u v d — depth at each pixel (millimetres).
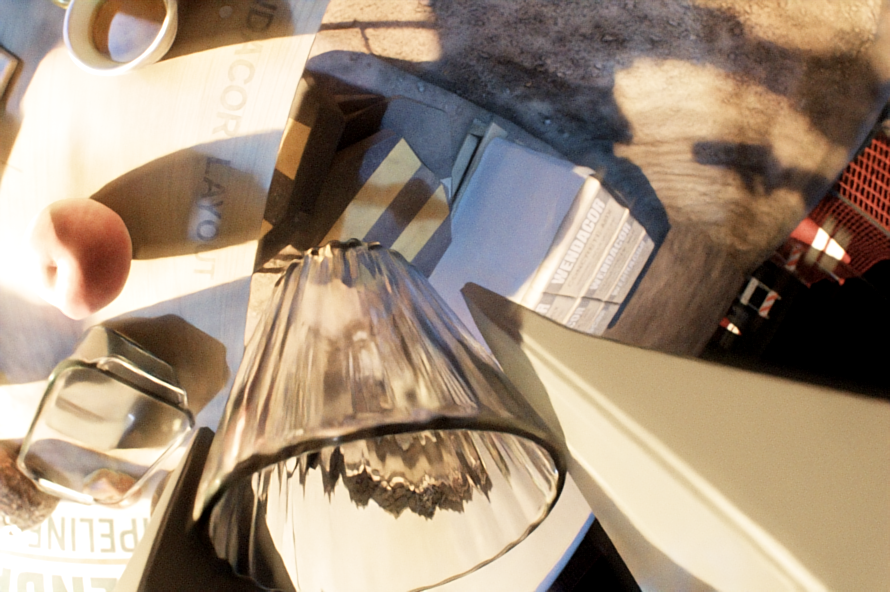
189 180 201
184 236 219
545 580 687
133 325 225
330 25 737
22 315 152
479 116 1223
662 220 2435
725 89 645
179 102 169
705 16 443
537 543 797
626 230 1145
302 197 576
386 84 974
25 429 178
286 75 199
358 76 915
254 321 1191
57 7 77
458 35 795
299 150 554
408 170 860
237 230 242
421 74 986
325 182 759
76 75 114
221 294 262
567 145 1504
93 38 95
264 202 243
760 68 457
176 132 179
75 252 124
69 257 121
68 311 130
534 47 794
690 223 2558
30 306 155
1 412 152
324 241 844
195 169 200
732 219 2009
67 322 184
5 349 146
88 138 141
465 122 1208
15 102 90
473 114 1205
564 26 685
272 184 586
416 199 926
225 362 299
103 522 399
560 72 891
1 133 92
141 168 176
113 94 138
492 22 731
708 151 1103
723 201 1679
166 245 214
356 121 808
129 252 169
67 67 107
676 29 547
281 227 591
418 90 1040
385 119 846
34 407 181
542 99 1119
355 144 802
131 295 213
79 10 72
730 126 831
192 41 151
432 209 974
